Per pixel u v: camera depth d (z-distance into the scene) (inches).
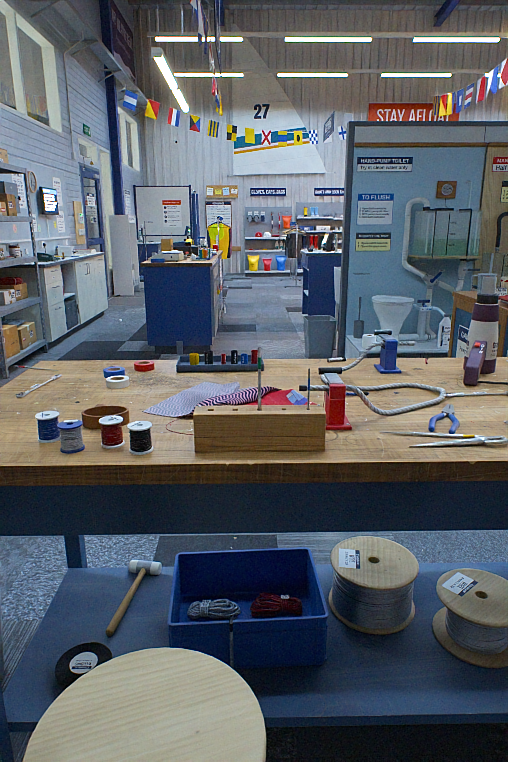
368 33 363.84
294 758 52.32
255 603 61.98
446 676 52.10
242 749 27.49
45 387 53.93
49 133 271.09
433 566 68.81
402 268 185.87
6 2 222.90
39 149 257.84
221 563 62.42
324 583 65.63
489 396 50.66
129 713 29.54
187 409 47.10
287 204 527.94
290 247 439.16
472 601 55.04
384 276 186.55
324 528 40.32
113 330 264.08
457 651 54.73
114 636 57.30
